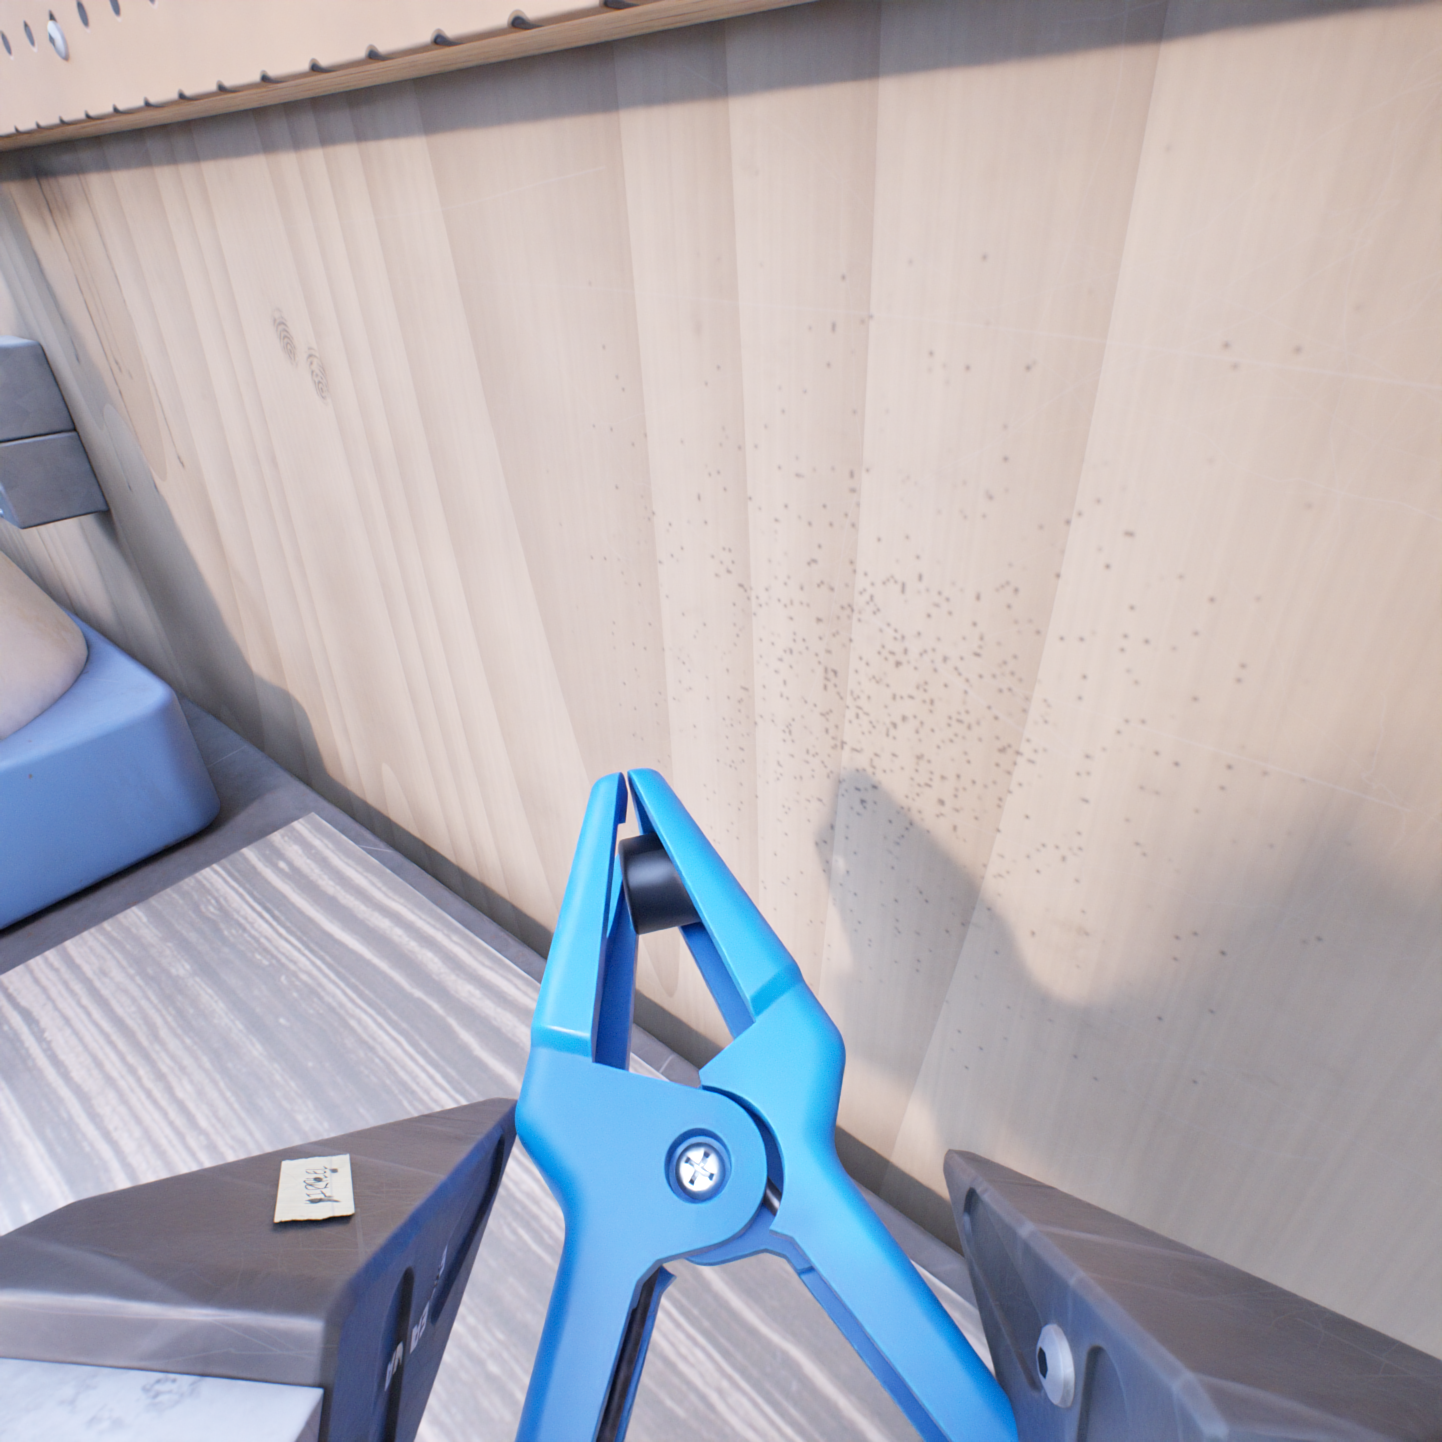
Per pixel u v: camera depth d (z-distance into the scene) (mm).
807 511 193
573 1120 100
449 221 230
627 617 251
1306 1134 177
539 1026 105
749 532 207
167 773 384
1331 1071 167
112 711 370
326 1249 62
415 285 250
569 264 208
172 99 246
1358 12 107
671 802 124
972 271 149
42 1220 62
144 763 375
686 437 207
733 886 116
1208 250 126
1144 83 123
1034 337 147
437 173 225
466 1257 89
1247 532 138
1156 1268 78
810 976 266
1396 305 116
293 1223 66
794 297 173
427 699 360
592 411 224
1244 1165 190
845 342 170
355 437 309
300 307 297
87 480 532
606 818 122
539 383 233
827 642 205
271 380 333
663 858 133
